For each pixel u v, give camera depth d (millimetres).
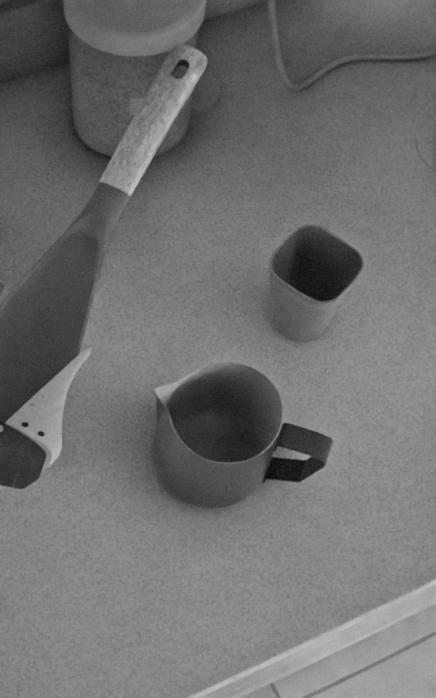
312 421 934
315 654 1500
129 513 888
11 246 986
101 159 1033
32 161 1027
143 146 783
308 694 1723
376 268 1004
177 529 885
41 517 881
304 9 1135
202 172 1035
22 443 684
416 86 1101
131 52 885
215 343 959
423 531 899
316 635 856
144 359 947
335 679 1736
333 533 893
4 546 868
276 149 1053
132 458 908
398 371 960
